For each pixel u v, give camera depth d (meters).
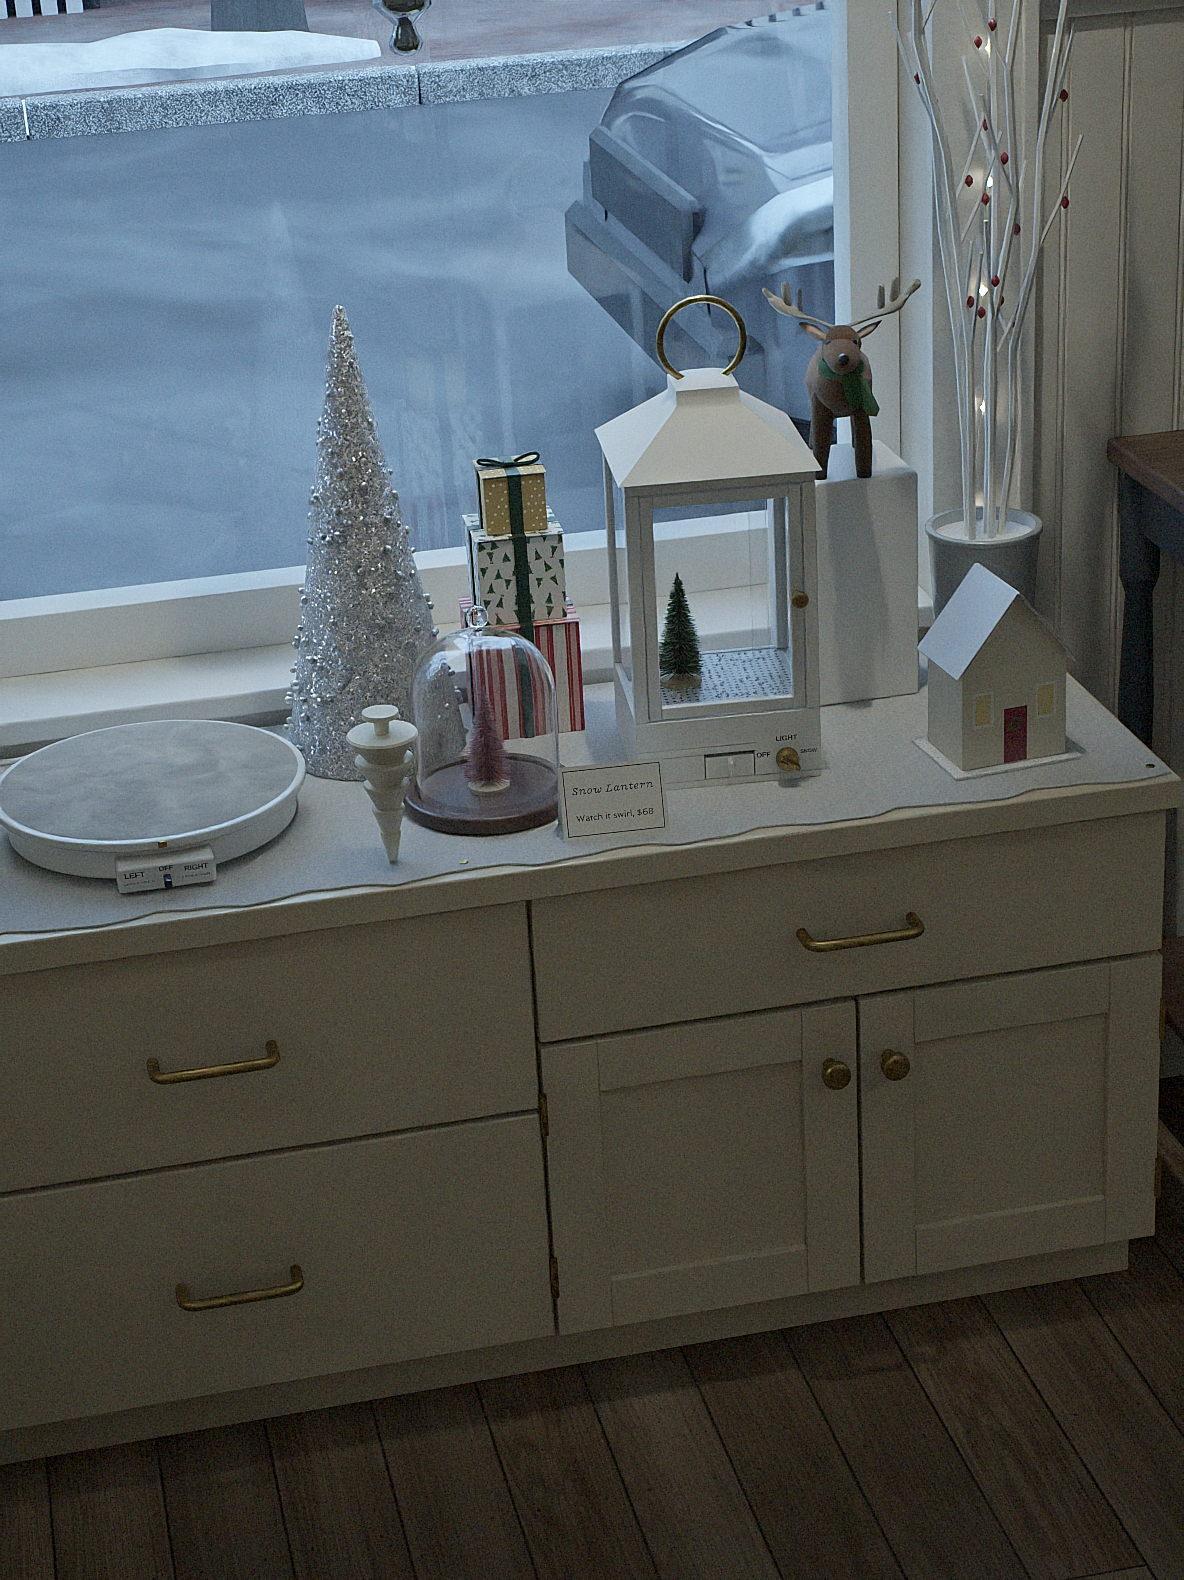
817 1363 2.957
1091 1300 3.036
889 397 3.165
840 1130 2.863
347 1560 2.709
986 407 2.960
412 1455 2.851
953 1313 3.026
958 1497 2.748
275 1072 2.702
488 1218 2.814
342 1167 2.756
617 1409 2.902
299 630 2.870
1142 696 3.198
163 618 3.080
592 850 2.688
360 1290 2.813
